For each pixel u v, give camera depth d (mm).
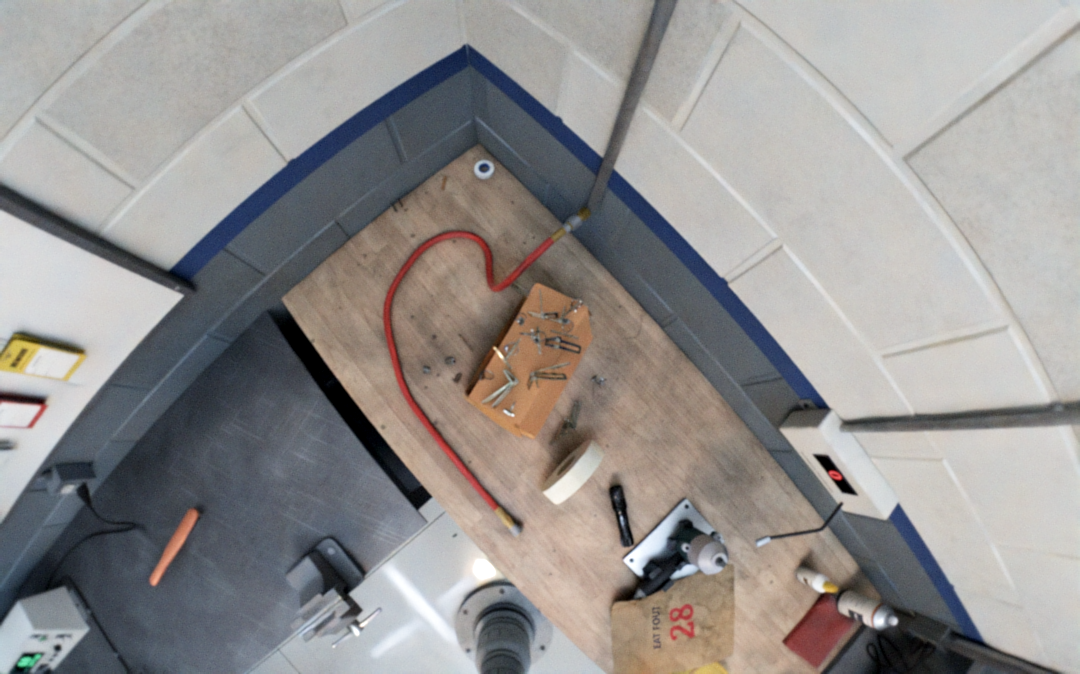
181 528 804
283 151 642
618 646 850
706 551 749
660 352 980
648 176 636
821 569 902
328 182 786
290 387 919
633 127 577
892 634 889
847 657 875
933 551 592
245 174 611
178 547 796
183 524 806
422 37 646
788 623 873
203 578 818
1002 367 316
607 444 936
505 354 708
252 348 929
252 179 631
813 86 322
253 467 879
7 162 279
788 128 379
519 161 963
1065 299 223
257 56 462
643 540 892
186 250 624
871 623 746
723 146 471
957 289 322
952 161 256
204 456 874
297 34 479
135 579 796
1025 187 212
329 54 547
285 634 810
